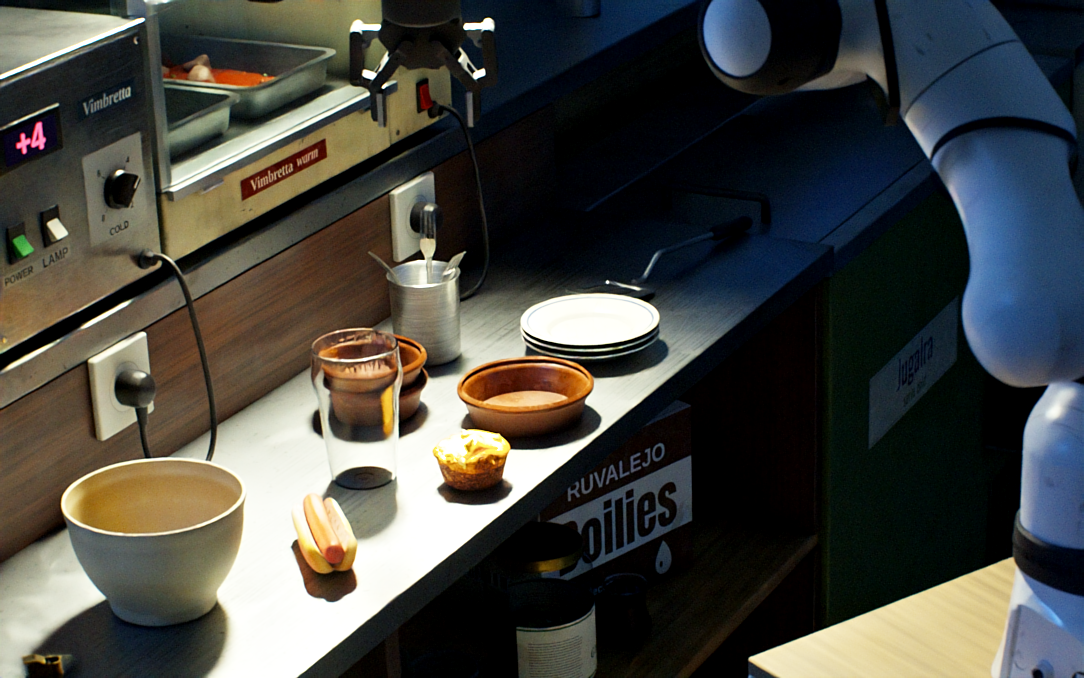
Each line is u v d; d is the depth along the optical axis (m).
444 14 2.317
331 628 2.143
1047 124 1.828
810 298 3.028
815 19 1.891
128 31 2.347
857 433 3.196
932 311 3.392
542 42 3.253
